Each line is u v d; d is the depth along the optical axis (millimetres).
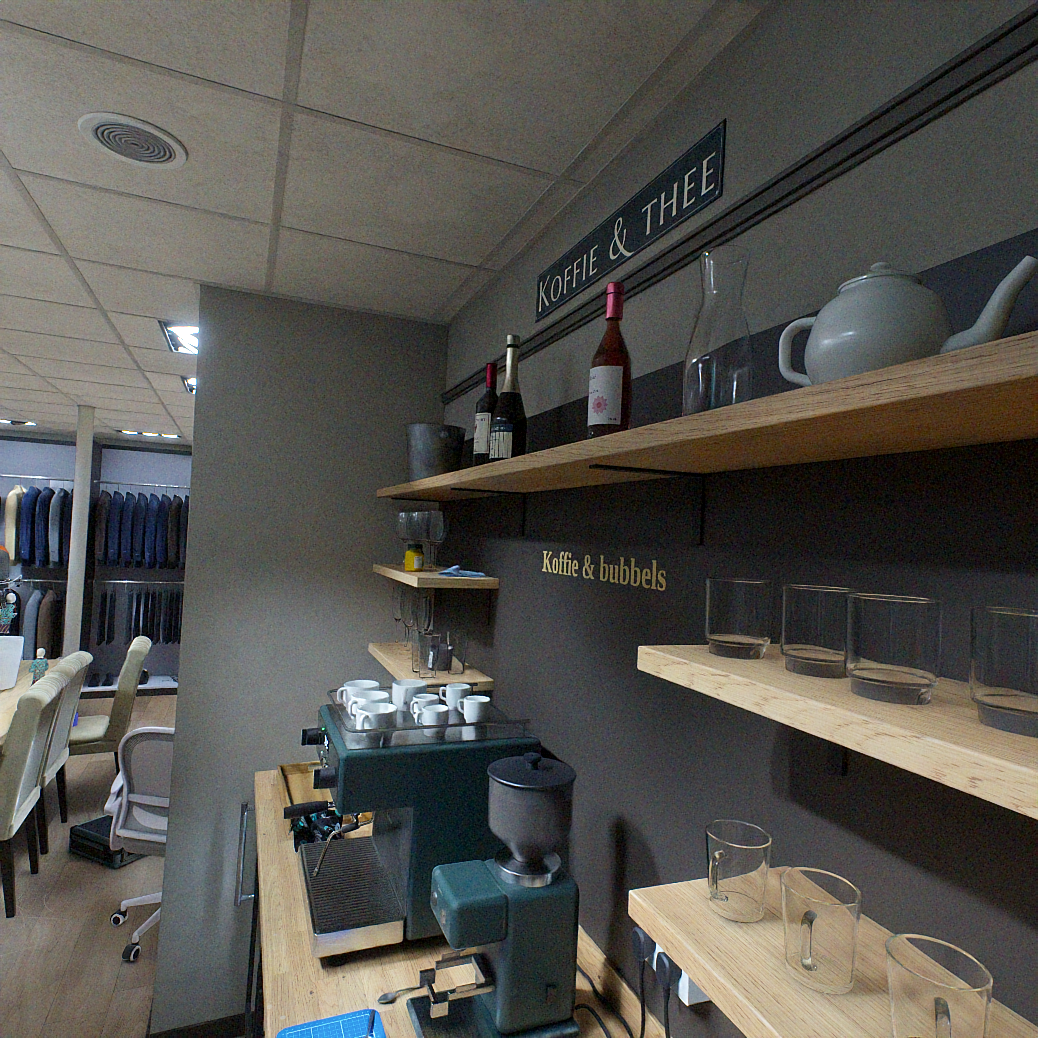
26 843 3887
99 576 7421
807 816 935
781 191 1041
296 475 2580
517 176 1623
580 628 1566
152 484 7328
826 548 925
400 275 2281
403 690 1723
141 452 7567
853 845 867
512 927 1207
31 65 1341
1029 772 450
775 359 1033
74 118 1503
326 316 2622
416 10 1136
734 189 1167
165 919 2423
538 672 1768
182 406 5132
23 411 5841
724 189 1192
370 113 1414
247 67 1299
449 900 1193
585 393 1635
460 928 1171
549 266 1865
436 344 2779
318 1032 1241
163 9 1172
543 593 1765
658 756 1259
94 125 1510
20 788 3186
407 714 1716
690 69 1242
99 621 7033
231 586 2497
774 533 1015
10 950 2958
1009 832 702
